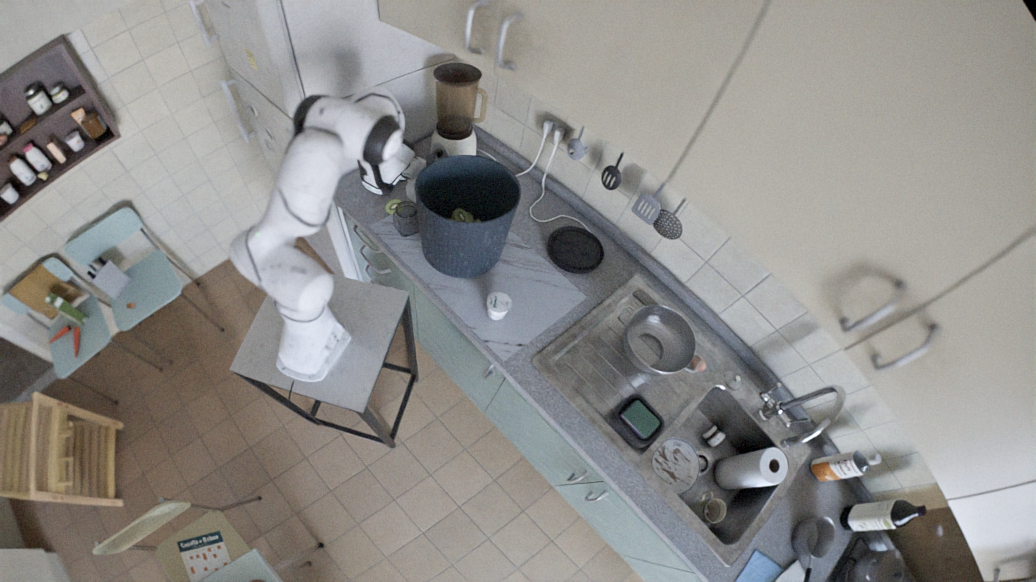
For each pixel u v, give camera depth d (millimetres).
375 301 1148
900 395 426
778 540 830
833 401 868
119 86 1144
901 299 375
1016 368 212
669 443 1131
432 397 1937
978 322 263
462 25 762
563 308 1168
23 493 1146
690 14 407
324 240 1827
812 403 943
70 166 1107
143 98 1256
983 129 167
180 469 1738
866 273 414
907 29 185
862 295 435
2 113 847
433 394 1943
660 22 452
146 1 950
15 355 1979
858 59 264
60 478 1265
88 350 1532
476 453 1815
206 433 1829
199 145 1615
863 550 787
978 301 256
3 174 1001
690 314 1163
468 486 1746
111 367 1970
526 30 653
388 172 1077
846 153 354
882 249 374
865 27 229
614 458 972
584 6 526
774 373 1033
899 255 352
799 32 305
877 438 758
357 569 1565
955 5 113
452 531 1652
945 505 553
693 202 632
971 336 279
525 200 1358
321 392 1027
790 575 767
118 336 2060
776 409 939
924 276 327
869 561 690
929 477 604
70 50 862
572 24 571
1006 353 226
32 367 1946
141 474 1710
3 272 1275
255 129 1577
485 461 1798
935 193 266
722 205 585
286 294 743
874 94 274
